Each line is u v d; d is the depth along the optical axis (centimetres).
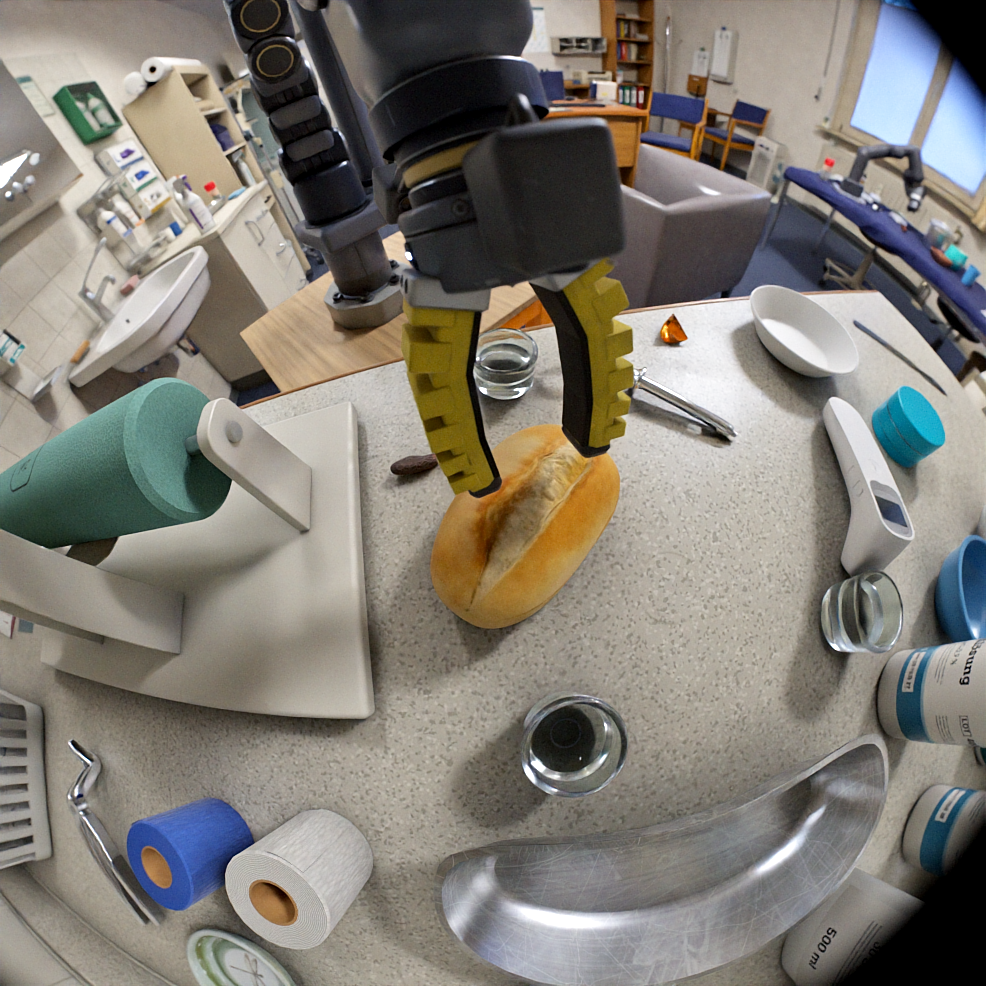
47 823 13.0
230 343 152.1
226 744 17.0
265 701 16.3
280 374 55.1
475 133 5.3
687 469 18.7
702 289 93.2
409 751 15.2
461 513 16.1
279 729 17.1
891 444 12.5
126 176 92.5
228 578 20.9
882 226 53.7
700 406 19.2
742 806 6.6
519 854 10.7
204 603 20.4
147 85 80.3
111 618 14.8
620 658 15.0
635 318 26.0
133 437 12.3
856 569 10.4
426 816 13.0
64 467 13.0
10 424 59.5
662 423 20.8
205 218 101.1
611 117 150.6
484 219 5.6
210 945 7.6
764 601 13.4
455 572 14.9
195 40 129.0
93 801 14.9
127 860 11.9
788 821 6.3
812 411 17.1
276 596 19.5
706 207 64.6
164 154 113.8
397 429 26.2
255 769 15.9
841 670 9.3
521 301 49.5
